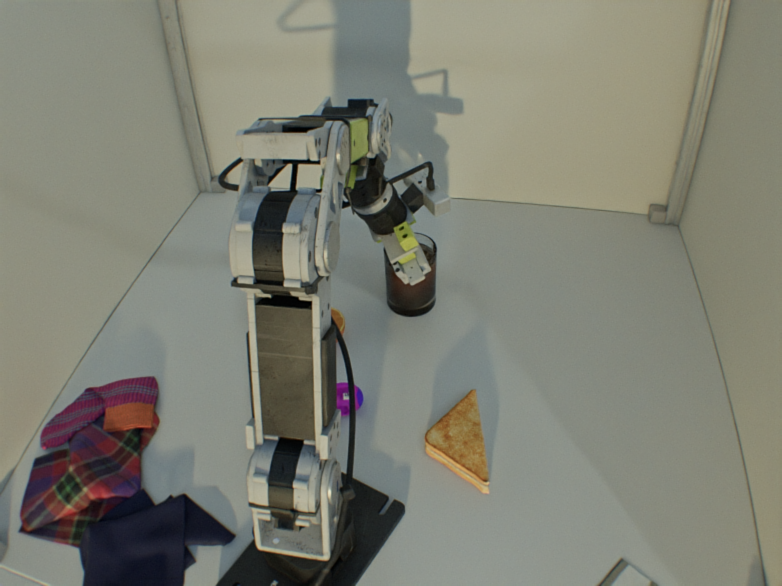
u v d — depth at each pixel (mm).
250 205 454
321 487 526
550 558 622
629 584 587
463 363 853
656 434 741
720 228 869
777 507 576
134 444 734
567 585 595
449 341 887
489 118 1058
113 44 860
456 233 1092
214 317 943
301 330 496
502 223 1113
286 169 1203
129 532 636
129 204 980
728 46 822
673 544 619
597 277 987
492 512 673
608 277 986
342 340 650
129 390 799
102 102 861
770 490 603
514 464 722
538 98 1014
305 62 1042
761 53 699
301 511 514
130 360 874
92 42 806
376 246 1070
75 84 786
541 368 840
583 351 861
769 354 662
